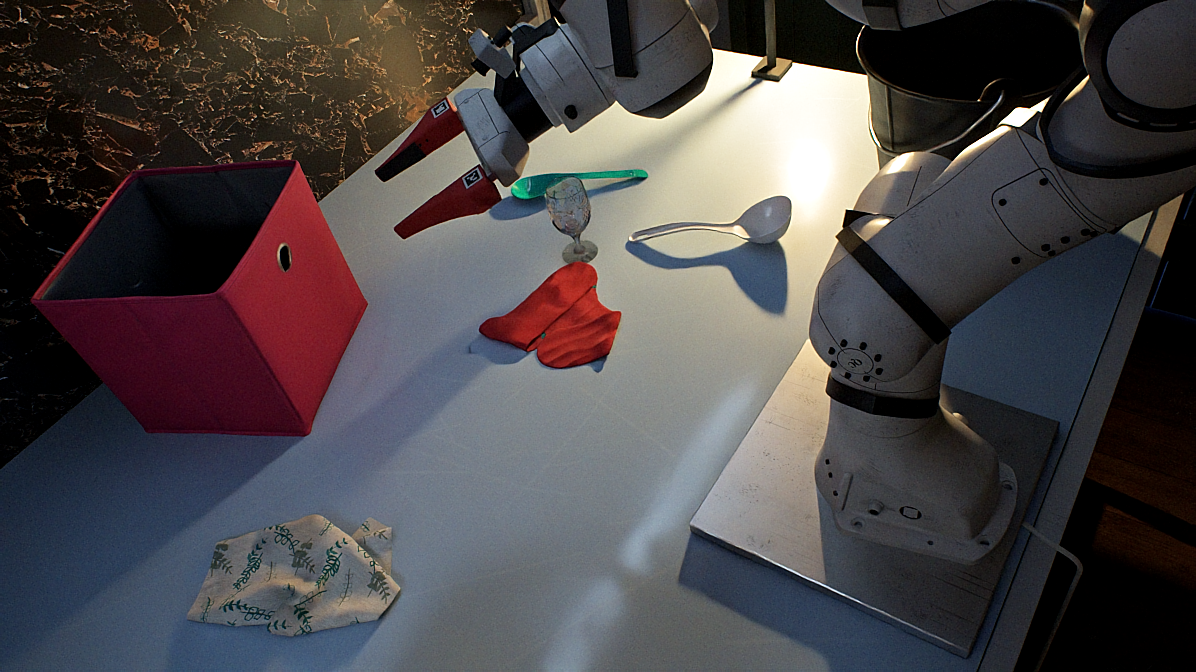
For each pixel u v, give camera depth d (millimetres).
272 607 1074
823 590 977
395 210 1610
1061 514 1004
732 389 1201
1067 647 1782
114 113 1303
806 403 1142
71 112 1252
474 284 1435
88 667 1067
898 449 928
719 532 1035
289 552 1120
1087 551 1912
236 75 1448
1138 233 1276
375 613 1039
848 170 1479
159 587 1131
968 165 694
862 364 742
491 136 823
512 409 1240
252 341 1136
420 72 1780
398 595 1068
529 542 1089
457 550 1097
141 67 1315
